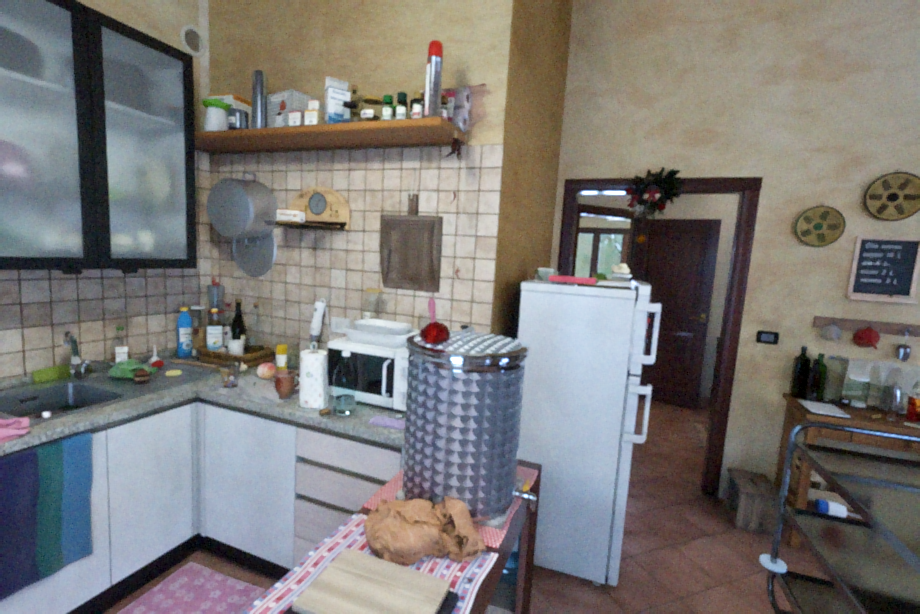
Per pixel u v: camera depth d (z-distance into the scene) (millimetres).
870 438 2354
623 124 3050
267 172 2513
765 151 2762
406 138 2022
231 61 2546
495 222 2036
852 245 2645
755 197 2790
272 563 2063
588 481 2090
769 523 2639
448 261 2142
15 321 1911
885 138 2548
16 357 1927
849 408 2575
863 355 2673
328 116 1996
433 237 2108
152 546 1929
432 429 1262
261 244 2559
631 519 2719
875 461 1712
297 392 2056
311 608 924
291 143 2267
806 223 2710
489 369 1226
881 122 2548
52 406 1958
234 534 2040
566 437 2102
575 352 2050
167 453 1947
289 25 2373
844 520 1786
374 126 1890
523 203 2404
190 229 2223
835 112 2620
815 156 2673
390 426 1712
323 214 2367
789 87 2690
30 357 1971
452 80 2059
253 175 2500
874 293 2621
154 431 1883
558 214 3269
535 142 2513
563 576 2195
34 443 1490
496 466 1282
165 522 1973
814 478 2586
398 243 2217
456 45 2037
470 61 2019
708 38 2822
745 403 2927
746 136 2792
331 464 1788
